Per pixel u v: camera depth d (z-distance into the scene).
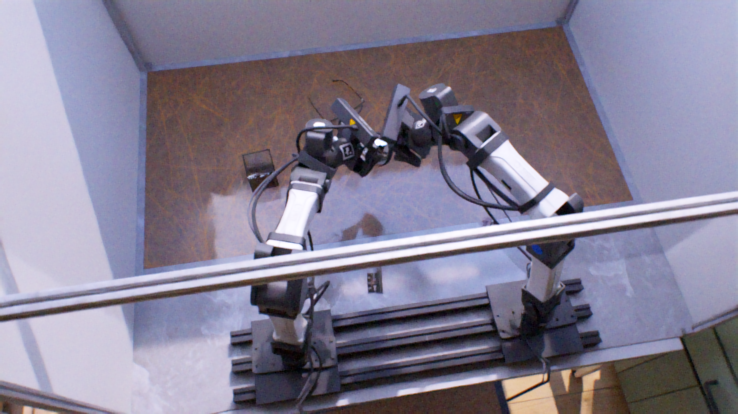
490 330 1.377
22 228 0.944
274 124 1.668
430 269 1.475
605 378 2.092
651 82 1.464
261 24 1.675
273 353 1.254
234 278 0.537
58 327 1.020
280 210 1.542
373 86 1.738
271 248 0.971
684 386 1.615
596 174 1.613
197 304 1.422
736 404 1.410
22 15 1.046
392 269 1.473
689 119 1.338
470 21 1.807
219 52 1.751
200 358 1.362
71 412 1.012
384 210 1.549
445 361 1.346
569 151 1.646
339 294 1.440
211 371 1.349
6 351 0.854
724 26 1.192
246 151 1.624
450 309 1.400
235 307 1.420
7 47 0.977
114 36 1.547
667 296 1.456
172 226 1.515
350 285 1.452
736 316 1.262
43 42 1.115
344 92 1.725
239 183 1.577
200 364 1.356
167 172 1.588
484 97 1.727
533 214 1.036
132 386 1.331
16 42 1.010
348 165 1.276
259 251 0.966
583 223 0.575
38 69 1.079
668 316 1.432
